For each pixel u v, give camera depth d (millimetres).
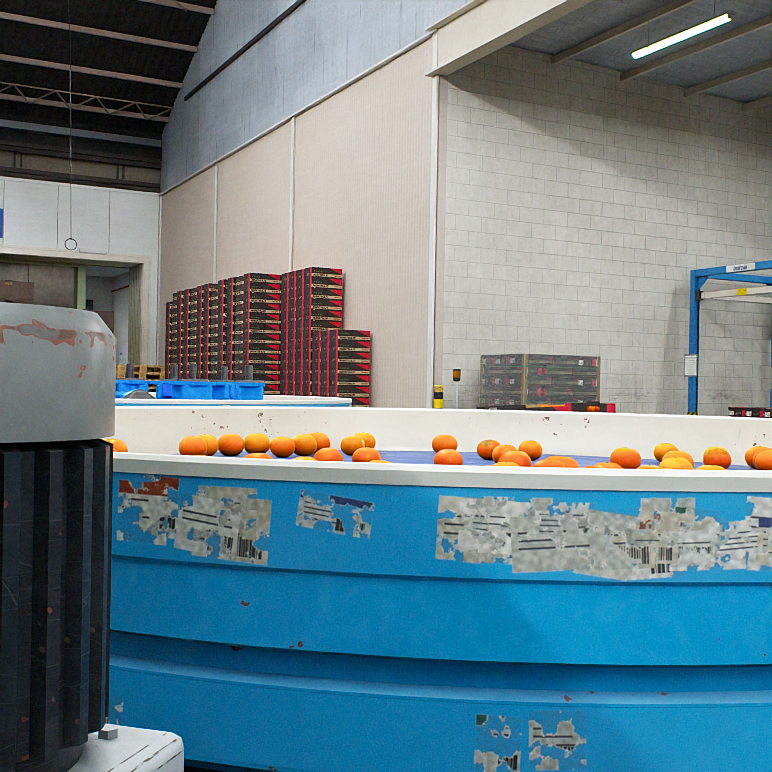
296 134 16910
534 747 815
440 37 12694
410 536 822
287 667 858
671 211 14614
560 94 13656
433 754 822
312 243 16241
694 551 815
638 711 815
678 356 14708
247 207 18997
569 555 812
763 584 823
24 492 474
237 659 870
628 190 14232
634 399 14325
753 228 15397
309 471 836
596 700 818
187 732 870
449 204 12852
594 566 812
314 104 16192
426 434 2864
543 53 13516
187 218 22487
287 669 858
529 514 813
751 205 15372
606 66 13994
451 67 12467
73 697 496
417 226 13205
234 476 853
